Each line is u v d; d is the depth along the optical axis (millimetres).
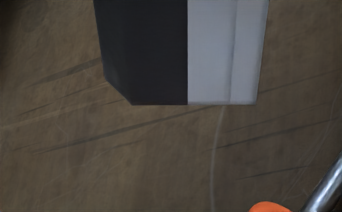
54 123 223
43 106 230
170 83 61
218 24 55
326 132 167
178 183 185
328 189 147
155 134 197
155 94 62
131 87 61
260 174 172
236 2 53
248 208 170
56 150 217
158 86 61
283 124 174
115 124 208
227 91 62
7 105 241
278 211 141
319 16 182
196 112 192
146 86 61
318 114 170
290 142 171
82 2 241
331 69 173
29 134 228
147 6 53
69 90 226
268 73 184
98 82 220
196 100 63
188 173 185
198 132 189
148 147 197
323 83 173
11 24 260
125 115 207
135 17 54
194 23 55
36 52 244
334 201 147
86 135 213
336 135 165
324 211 146
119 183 197
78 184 206
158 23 55
